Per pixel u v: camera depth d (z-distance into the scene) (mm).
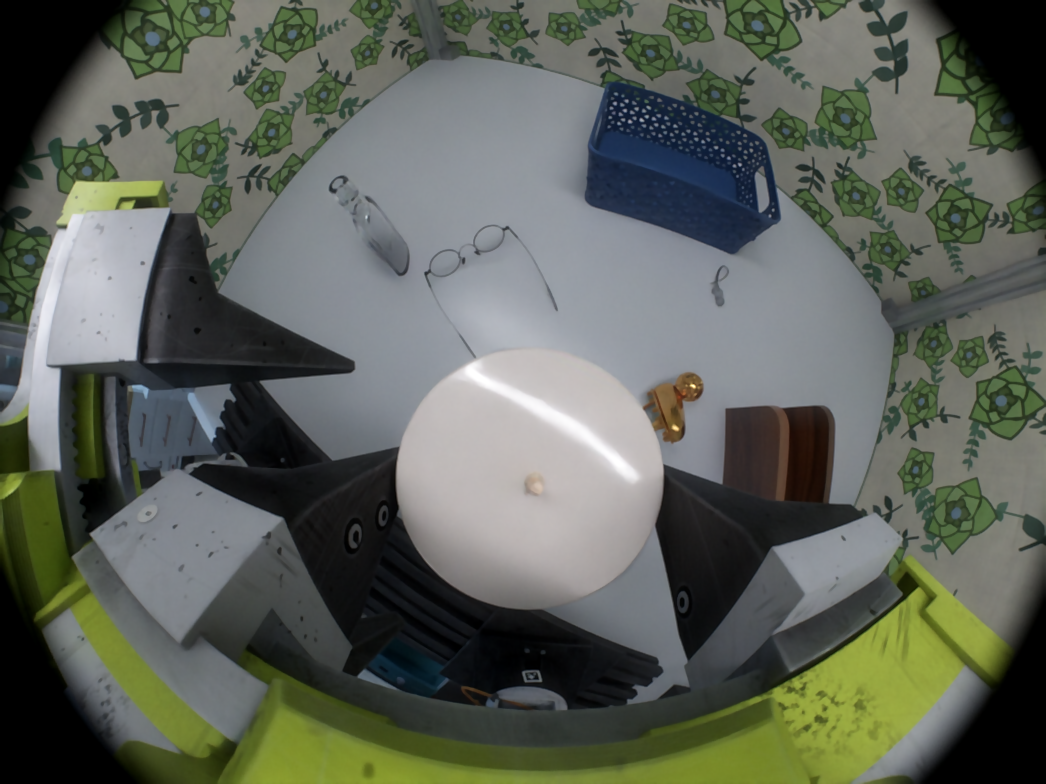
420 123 455
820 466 268
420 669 1081
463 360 403
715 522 53
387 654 1062
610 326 400
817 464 275
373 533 66
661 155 421
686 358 392
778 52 164
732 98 311
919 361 280
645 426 82
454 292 413
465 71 473
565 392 82
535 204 423
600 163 322
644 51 316
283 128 350
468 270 416
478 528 75
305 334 419
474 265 416
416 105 464
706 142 375
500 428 80
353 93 421
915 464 232
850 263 396
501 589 73
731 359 390
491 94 458
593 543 75
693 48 257
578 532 76
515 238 418
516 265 414
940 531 127
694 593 53
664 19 226
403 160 445
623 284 406
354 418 402
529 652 303
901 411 309
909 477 236
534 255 414
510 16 331
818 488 265
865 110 133
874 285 378
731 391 385
